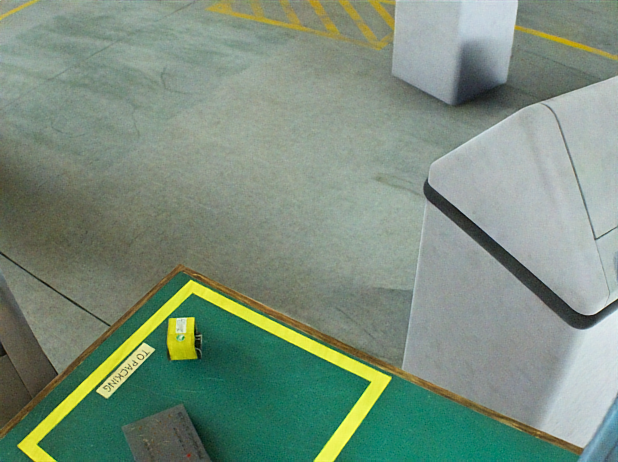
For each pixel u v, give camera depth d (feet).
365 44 9.586
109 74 9.020
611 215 2.734
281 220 6.450
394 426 1.875
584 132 2.712
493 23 7.705
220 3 11.042
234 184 6.912
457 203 3.286
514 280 3.072
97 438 1.831
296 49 9.460
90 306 5.566
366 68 8.961
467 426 1.864
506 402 3.465
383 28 10.069
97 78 8.941
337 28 10.062
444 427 1.866
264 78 8.754
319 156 7.293
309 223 6.412
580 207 2.659
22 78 9.107
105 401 1.938
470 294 3.454
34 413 1.887
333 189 6.826
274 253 6.087
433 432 1.854
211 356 2.086
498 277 3.181
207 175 7.044
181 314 2.227
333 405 1.938
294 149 7.406
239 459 1.792
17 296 5.644
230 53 9.399
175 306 2.254
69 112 8.213
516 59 9.285
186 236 6.280
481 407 1.915
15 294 5.663
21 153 7.493
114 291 5.711
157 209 6.605
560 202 2.646
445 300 3.702
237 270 5.917
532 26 10.330
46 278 5.831
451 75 7.828
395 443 1.829
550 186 2.653
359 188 6.836
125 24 10.485
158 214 6.543
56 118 8.108
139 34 10.107
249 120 7.908
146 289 5.733
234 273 5.888
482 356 3.541
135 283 5.790
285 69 8.954
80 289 5.726
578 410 3.571
